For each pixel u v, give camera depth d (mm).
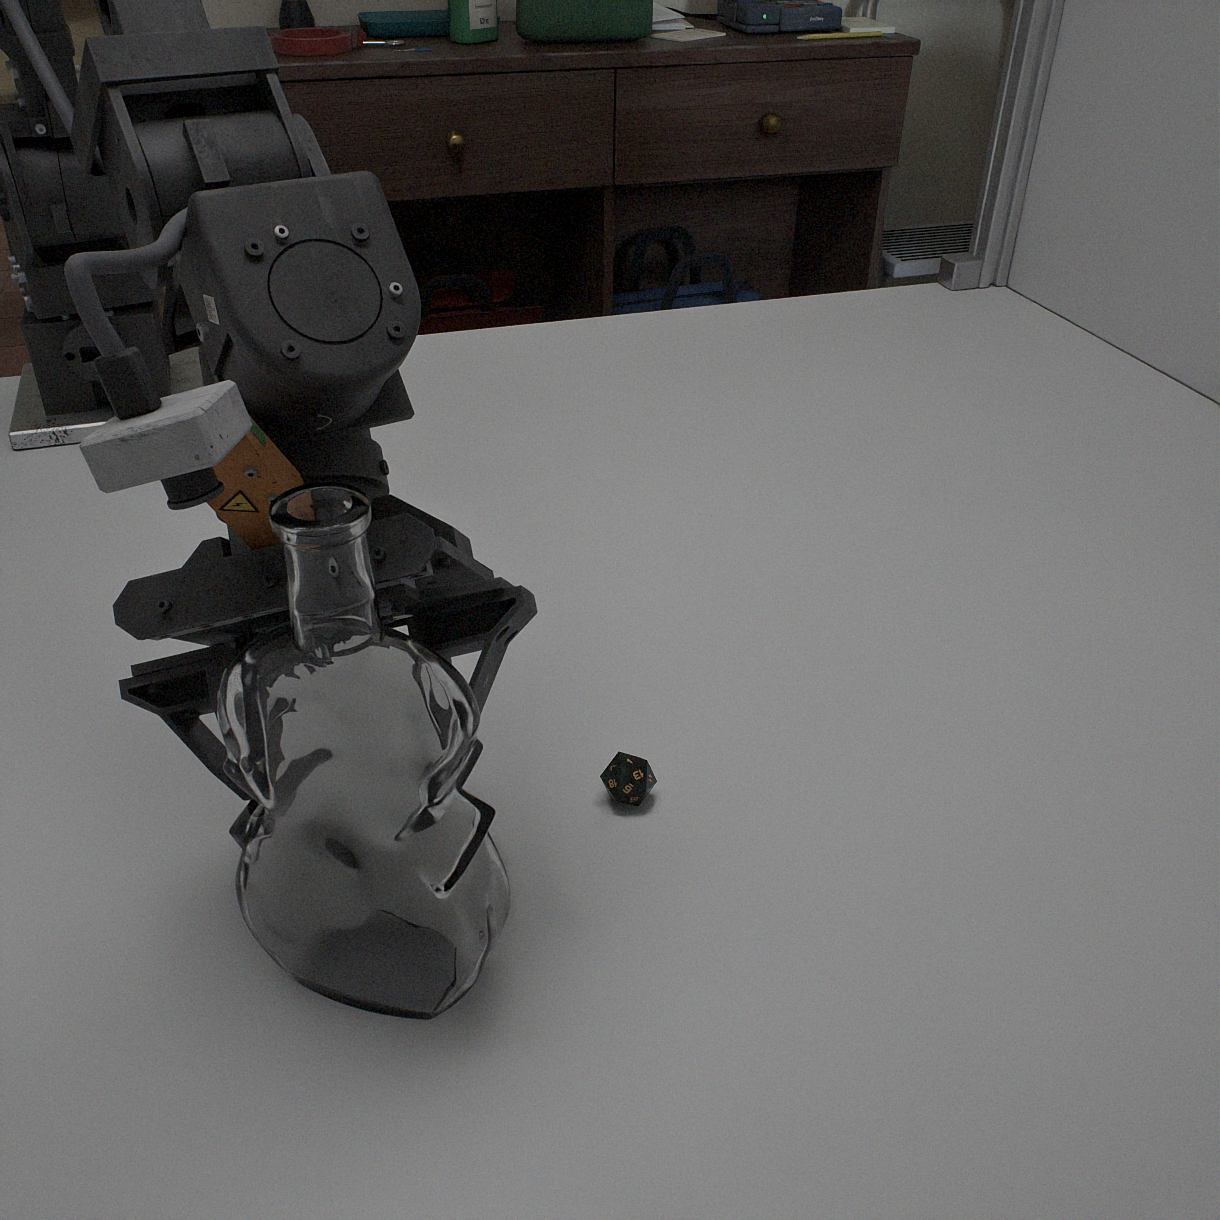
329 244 367
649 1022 431
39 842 502
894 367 953
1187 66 879
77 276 315
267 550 388
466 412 869
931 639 636
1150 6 903
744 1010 436
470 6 1624
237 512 388
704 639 633
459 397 892
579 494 767
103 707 578
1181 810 528
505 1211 372
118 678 597
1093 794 536
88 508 742
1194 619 656
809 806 527
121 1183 378
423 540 382
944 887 488
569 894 482
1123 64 938
